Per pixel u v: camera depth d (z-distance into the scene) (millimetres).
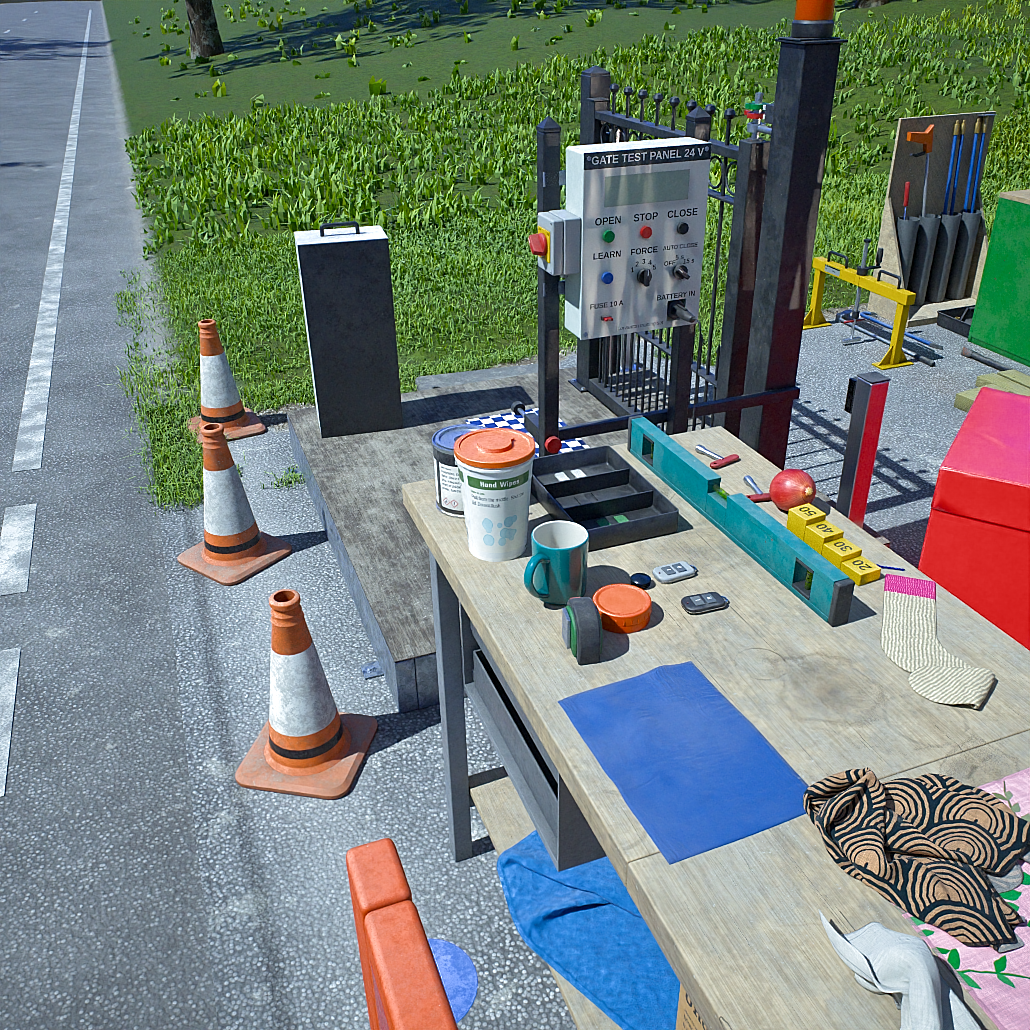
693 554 1476
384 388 3504
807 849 983
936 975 795
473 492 1408
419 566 2770
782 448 2746
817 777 1070
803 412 4103
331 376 3431
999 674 1220
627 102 3138
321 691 2234
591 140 3386
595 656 1242
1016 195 4424
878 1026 819
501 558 1463
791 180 2362
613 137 3274
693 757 1098
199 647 2735
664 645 1280
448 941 1900
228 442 3919
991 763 1085
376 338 3408
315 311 3307
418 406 3779
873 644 1276
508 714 1636
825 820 972
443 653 1794
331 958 1871
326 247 3216
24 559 3120
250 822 2172
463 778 1960
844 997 842
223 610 2892
